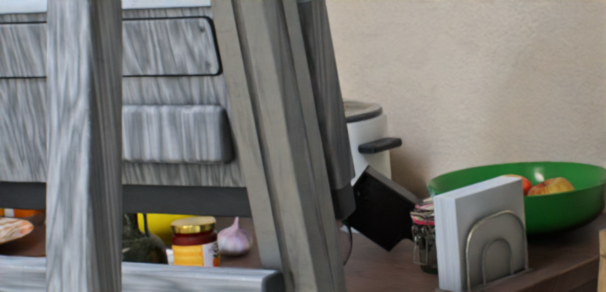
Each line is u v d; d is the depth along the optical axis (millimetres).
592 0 2394
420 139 2662
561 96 2460
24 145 1376
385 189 2216
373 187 2218
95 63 974
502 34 2514
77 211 973
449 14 2577
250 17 1147
